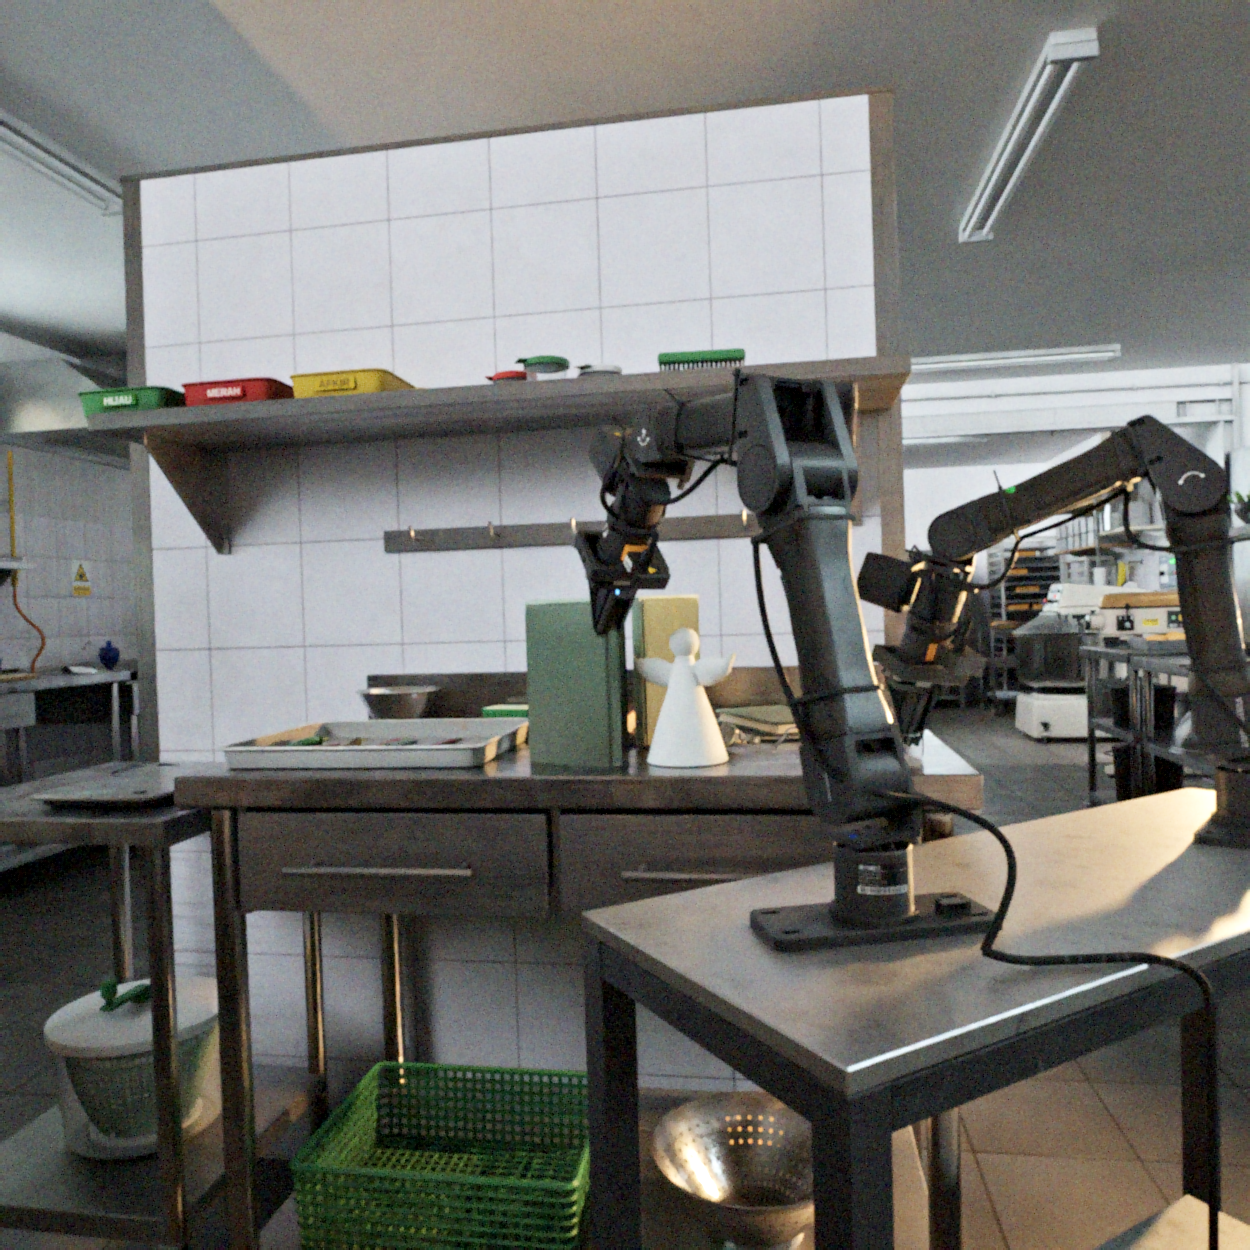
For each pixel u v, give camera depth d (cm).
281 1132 153.1
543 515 173.4
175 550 185.6
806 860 108.7
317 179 179.5
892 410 162.9
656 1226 129.9
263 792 118.3
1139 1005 65.1
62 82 241.7
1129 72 252.7
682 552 169.3
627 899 112.2
